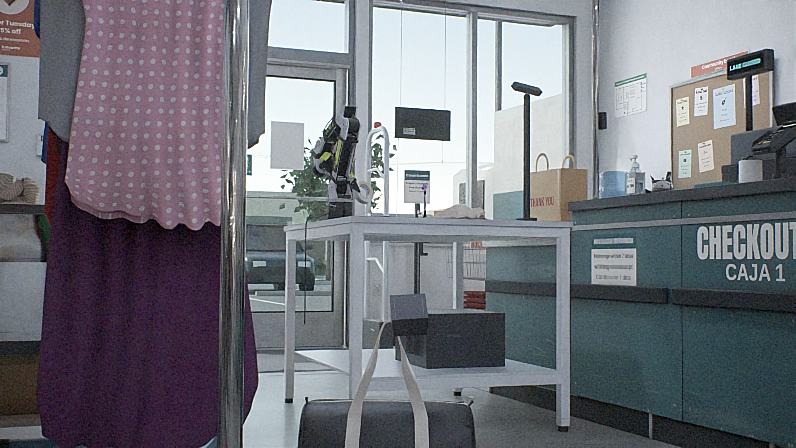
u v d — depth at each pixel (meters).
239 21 1.174
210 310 1.968
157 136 1.840
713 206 3.114
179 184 1.863
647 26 7.357
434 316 3.625
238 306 1.162
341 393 4.583
